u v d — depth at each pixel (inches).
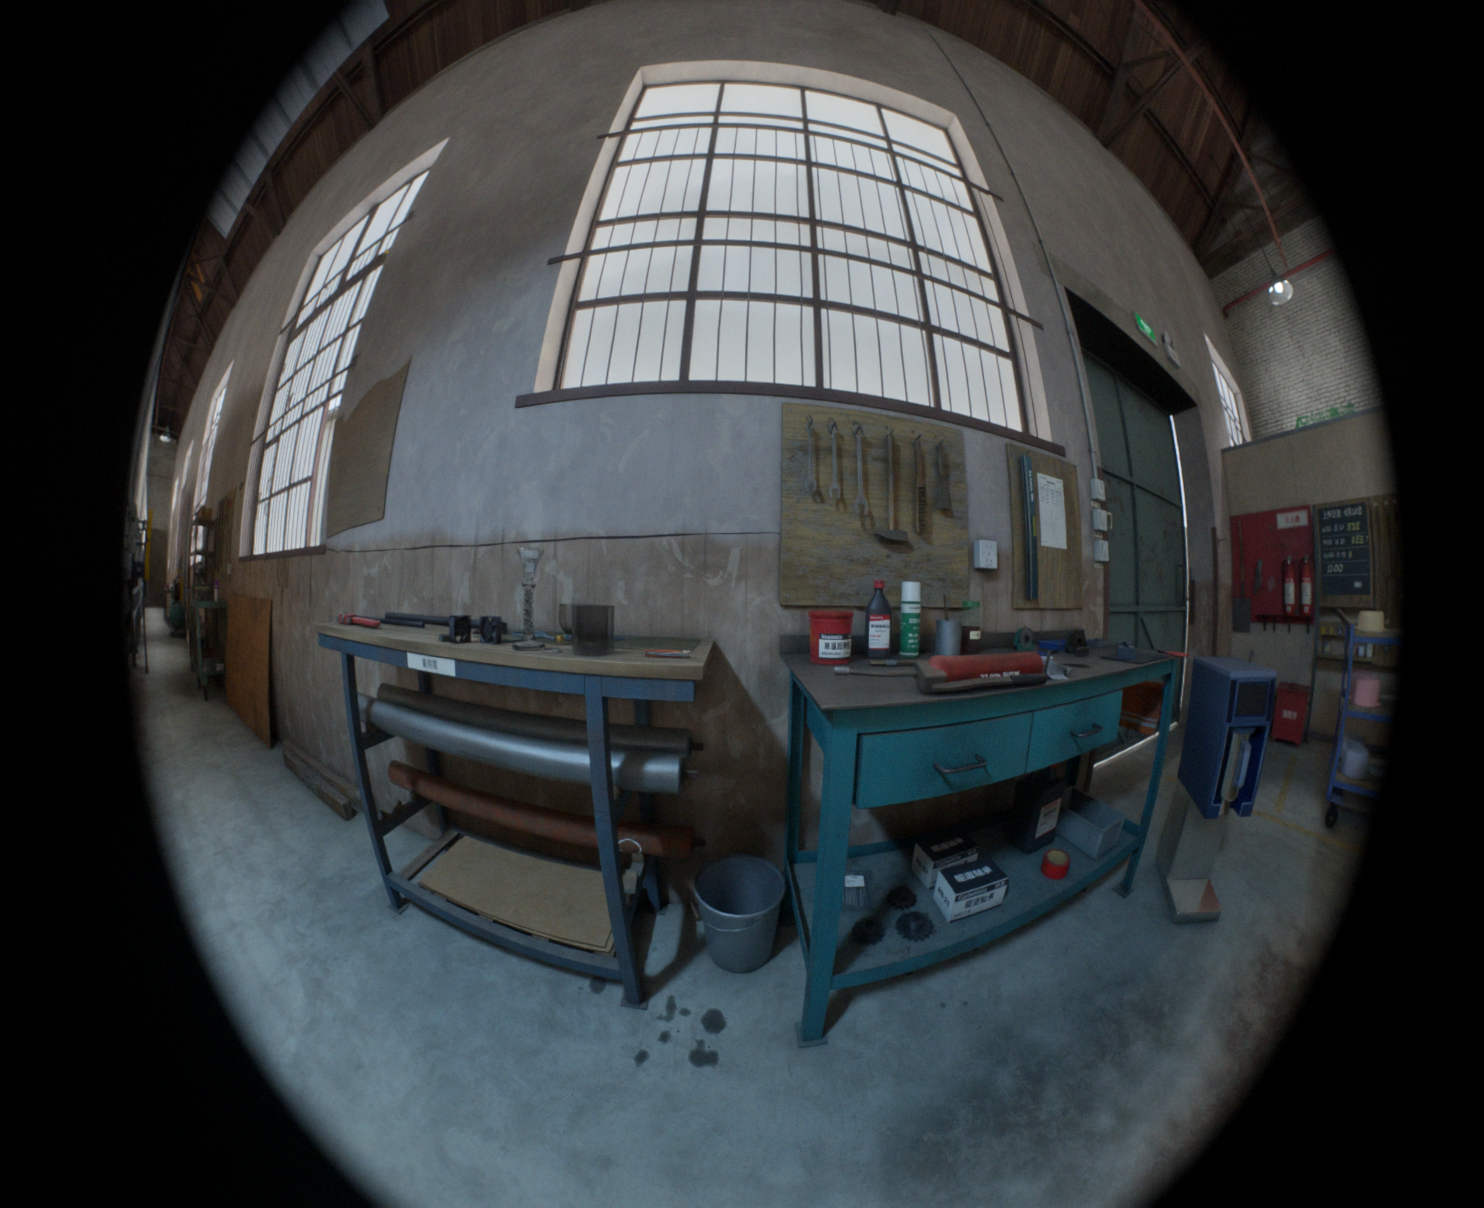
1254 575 49.96
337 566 40.11
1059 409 51.77
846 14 50.35
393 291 40.55
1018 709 26.80
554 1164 7.84
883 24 51.54
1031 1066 14.67
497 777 43.71
